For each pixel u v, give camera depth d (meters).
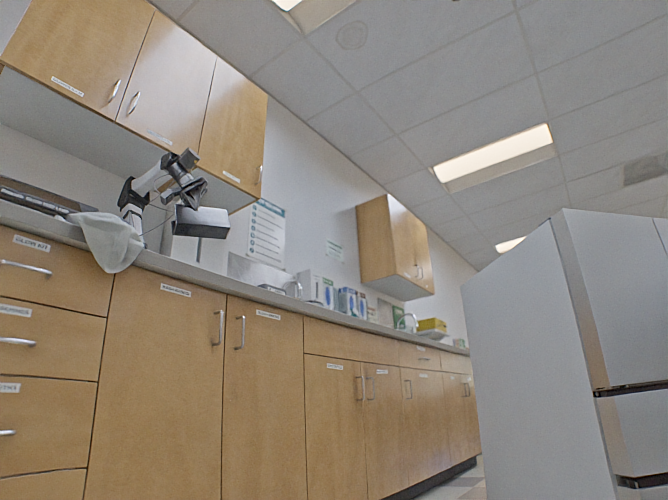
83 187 1.408
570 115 2.930
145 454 0.807
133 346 0.866
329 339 1.524
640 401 0.852
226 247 1.987
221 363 1.069
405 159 3.497
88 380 0.755
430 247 4.678
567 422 0.992
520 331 1.252
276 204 2.431
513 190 4.047
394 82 2.630
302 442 1.237
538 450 1.100
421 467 1.858
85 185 1.417
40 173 1.275
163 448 0.847
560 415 1.023
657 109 2.840
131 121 1.308
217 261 1.766
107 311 0.835
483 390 1.460
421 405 2.040
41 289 0.724
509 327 1.318
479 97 2.766
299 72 2.513
